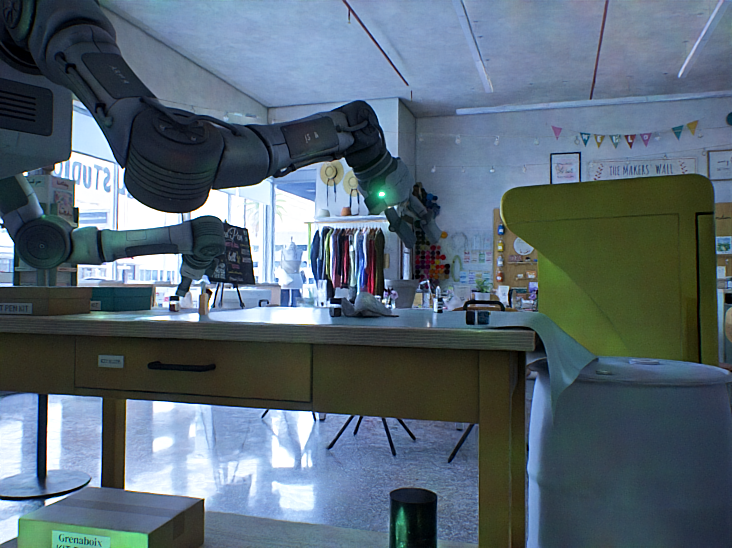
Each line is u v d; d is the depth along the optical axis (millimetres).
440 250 10444
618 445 1412
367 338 1086
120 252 1295
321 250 9218
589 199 2232
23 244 1227
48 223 1231
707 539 1393
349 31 7043
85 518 1429
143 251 1311
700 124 9387
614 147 9719
